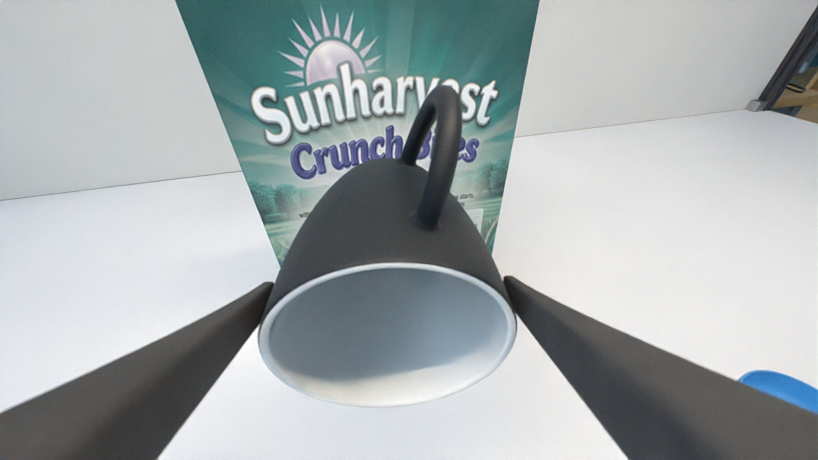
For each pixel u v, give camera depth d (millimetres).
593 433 266
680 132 776
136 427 54
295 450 259
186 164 609
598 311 363
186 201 555
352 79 196
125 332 348
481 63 205
